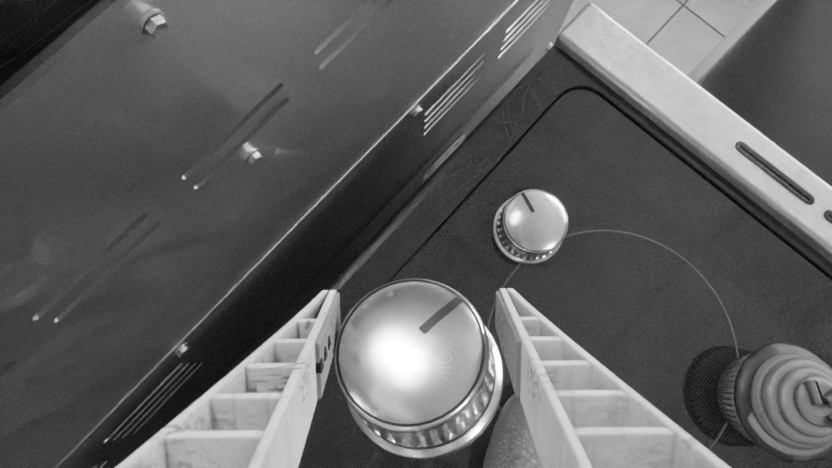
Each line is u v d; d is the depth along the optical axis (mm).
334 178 436
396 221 412
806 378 337
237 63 235
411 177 625
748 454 382
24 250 213
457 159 422
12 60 159
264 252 429
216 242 347
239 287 437
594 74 436
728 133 417
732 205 418
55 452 382
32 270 225
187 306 384
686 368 393
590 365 128
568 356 139
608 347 396
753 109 1031
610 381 121
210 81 229
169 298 351
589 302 402
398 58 369
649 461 102
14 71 162
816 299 404
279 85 277
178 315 382
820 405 332
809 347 397
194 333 430
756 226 415
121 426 450
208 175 283
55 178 199
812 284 406
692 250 411
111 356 344
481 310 400
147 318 346
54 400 325
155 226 277
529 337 143
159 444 100
